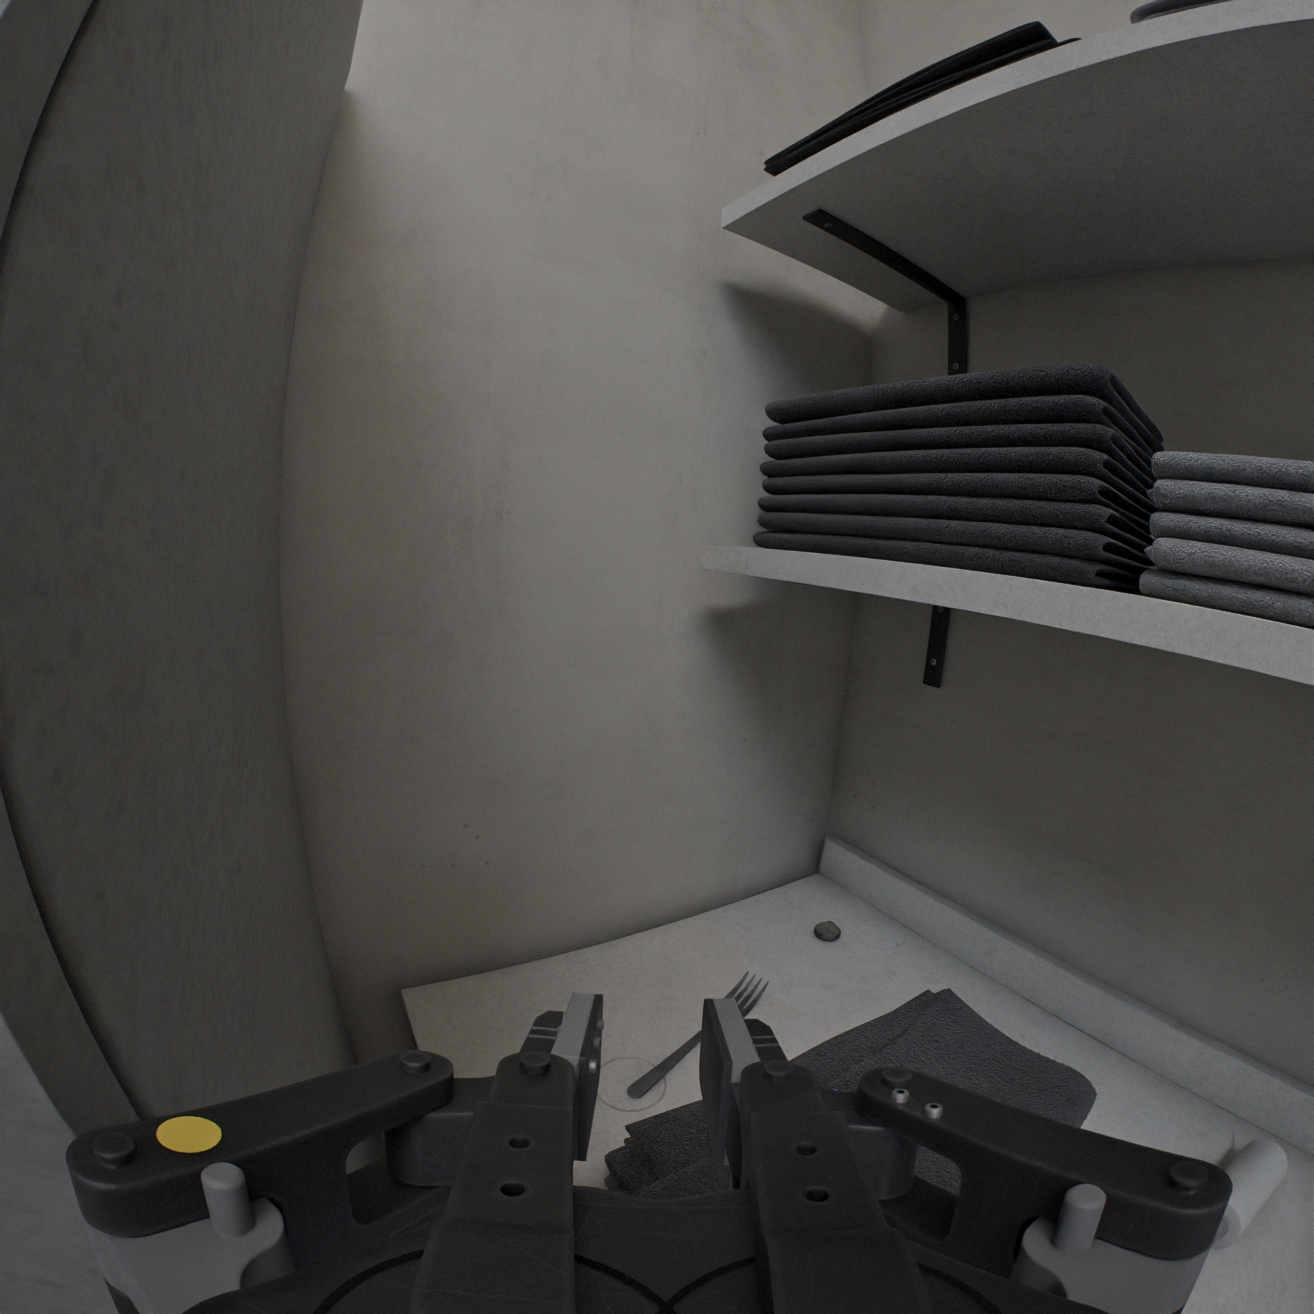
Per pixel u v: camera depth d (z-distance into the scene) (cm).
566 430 54.1
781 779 78.8
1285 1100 26.4
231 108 9.1
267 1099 5.5
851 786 81.6
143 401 8.9
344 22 20.9
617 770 65.0
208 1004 10.6
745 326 61.6
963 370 60.3
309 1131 5.1
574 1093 8.1
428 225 42.6
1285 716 33.9
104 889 6.6
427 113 39.0
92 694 7.2
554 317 50.8
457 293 45.7
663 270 55.1
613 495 58.1
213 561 17.4
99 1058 5.1
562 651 58.8
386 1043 56.2
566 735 60.9
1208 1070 34.4
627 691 63.6
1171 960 41.7
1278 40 9.0
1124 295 42.1
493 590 53.9
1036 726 57.2
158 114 5.5
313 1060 24.3
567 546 56.8
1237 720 38.0
